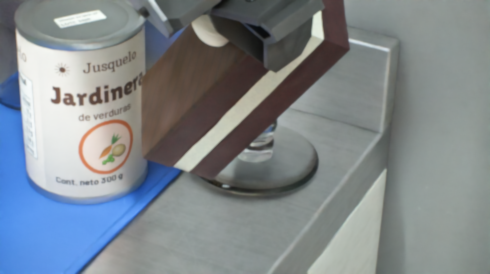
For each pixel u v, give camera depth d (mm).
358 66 741
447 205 783
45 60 634
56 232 654
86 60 631
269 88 553
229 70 541
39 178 680
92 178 670
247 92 555
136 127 674
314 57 536
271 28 460
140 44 653
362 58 737
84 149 659
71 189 673
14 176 700
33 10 665
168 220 671
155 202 686
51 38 636
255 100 560
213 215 677
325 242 705
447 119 753
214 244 653
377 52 730
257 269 636
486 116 738
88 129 653
